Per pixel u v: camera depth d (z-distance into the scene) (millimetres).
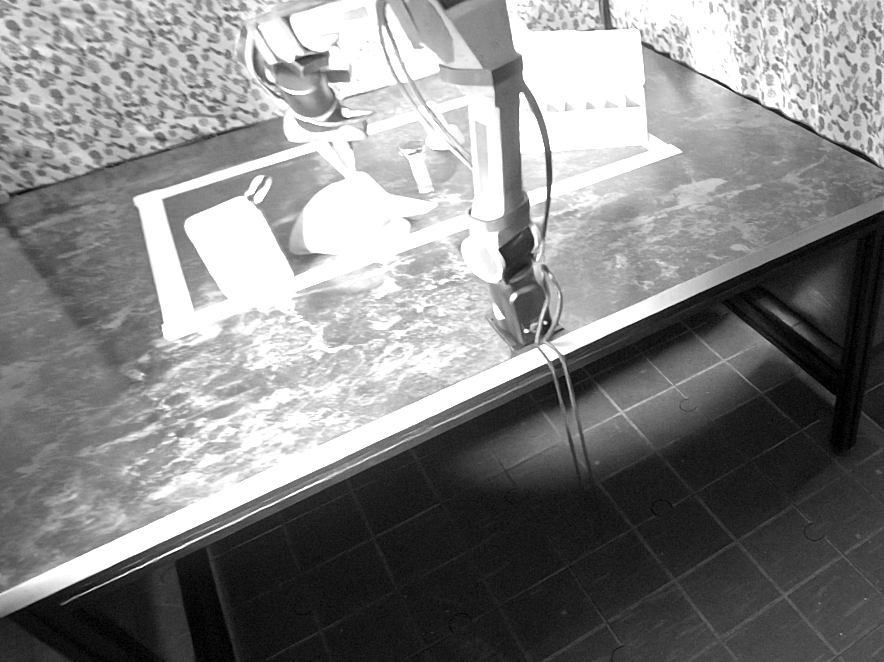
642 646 1427
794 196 1228
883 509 1646
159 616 1486
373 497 1701
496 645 1434
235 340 996
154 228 1218
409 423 913
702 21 1536
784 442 1795
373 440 894
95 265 1144
